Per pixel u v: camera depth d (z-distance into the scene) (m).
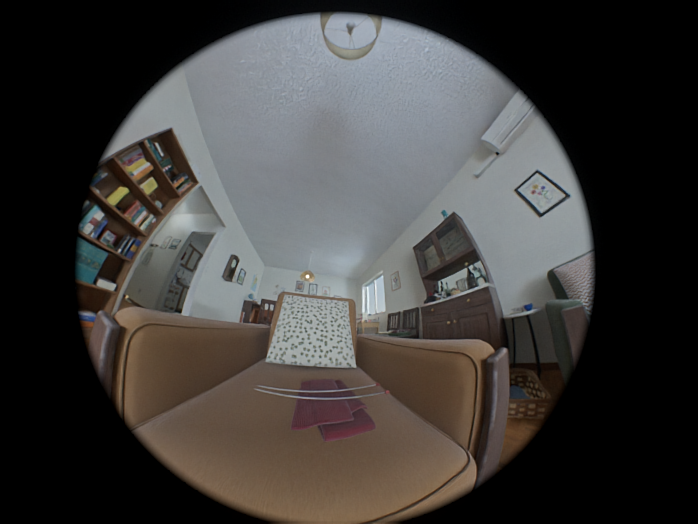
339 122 0.832
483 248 0.838
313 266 4.373
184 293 2.100
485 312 0.574
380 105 0.601
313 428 0.115
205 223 1.823
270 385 0.245
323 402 0.176
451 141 0.701
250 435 0.070
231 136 0.772
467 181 0.913
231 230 2.113
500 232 0.623
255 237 2.909
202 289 1.464
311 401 0.183
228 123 0.610
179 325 0.124
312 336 0.491
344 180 1.591
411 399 0.184
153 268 1.059
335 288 4.881
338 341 0.508
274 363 0.421
